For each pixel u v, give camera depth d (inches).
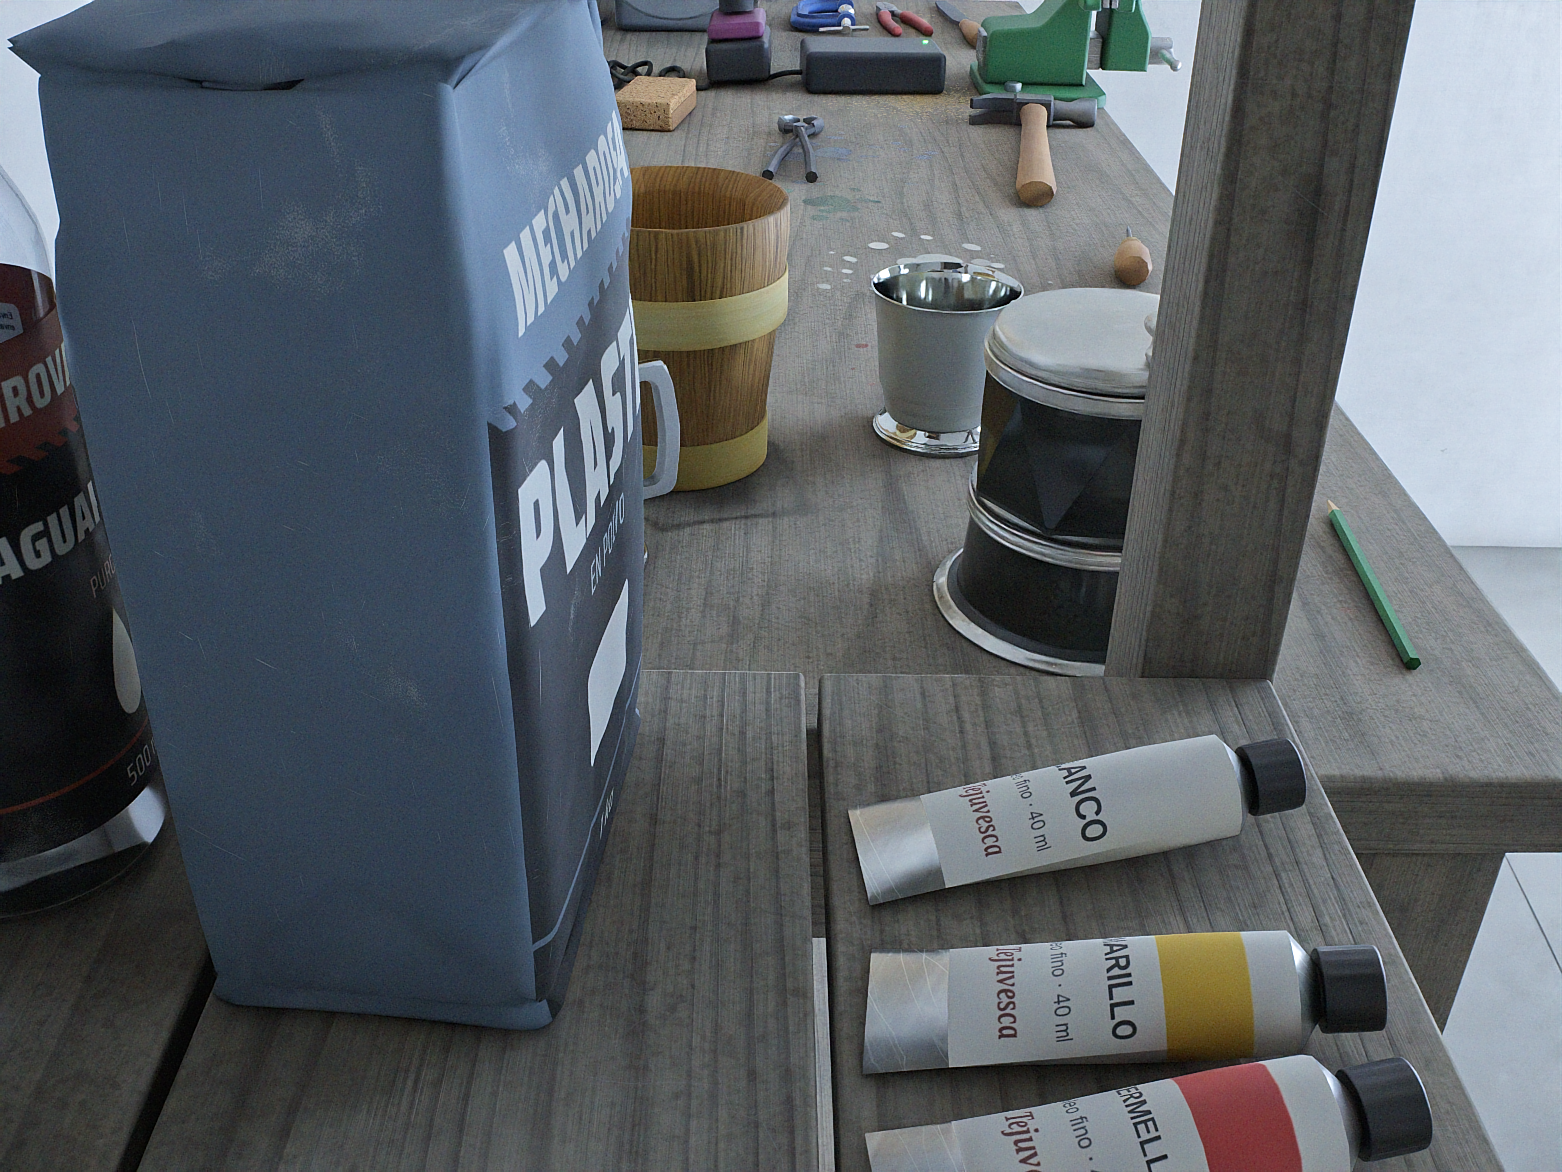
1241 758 14.42
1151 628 16.77
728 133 57.69
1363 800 23.98
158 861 14.04
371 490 9.64
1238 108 13.90
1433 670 26.55
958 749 15.80
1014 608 26.62
